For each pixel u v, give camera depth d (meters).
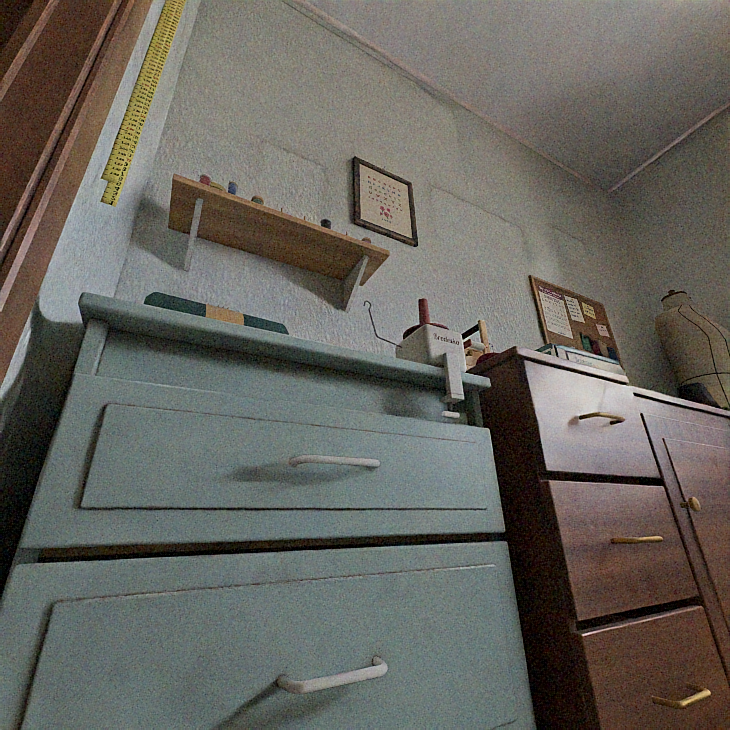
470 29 1.774
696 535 0.756
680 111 2.152
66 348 0.565
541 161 2.319
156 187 0.993
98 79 0.434
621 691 0.527
